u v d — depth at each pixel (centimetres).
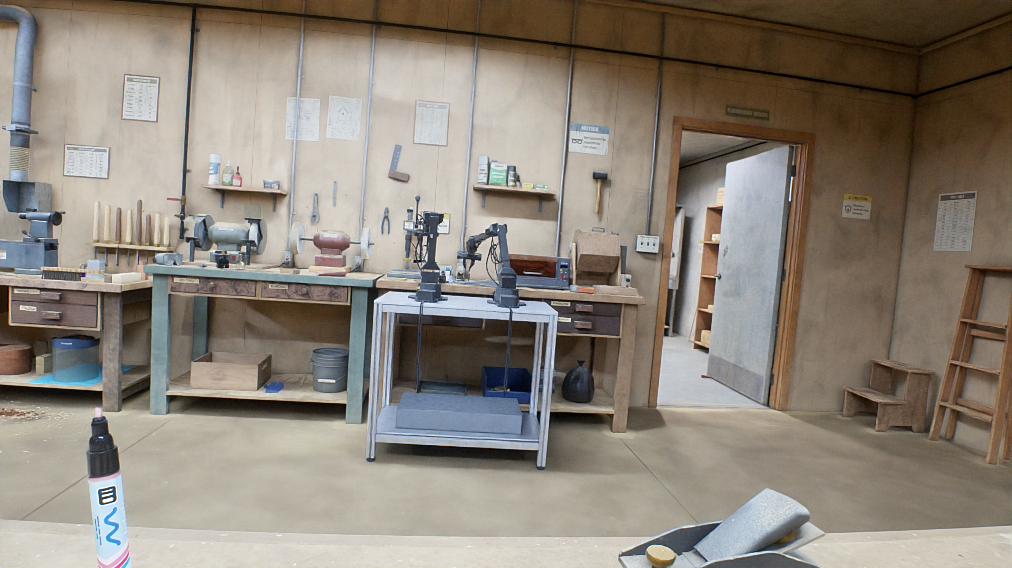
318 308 359.8
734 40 380.4
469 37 358.5
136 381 313.0
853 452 320.2
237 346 355.3
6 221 331.8
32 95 328.2
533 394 307.6
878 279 408.2
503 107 364.6
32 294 282.6
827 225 399.6
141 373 328.0
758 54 383.3
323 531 194.4
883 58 395.5
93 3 328.6
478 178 360.3
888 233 406.4
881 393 385.6
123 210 340.3
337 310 361.4
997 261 331.5
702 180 748.9
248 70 343.3
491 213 368.9
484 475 254.9
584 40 367.7
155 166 340.8
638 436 326.6
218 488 219.4
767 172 432.9
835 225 400.4
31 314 283.3
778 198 415.2
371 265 361.9
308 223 355.0
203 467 237.4
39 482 207.6
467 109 361.9
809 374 406.8
